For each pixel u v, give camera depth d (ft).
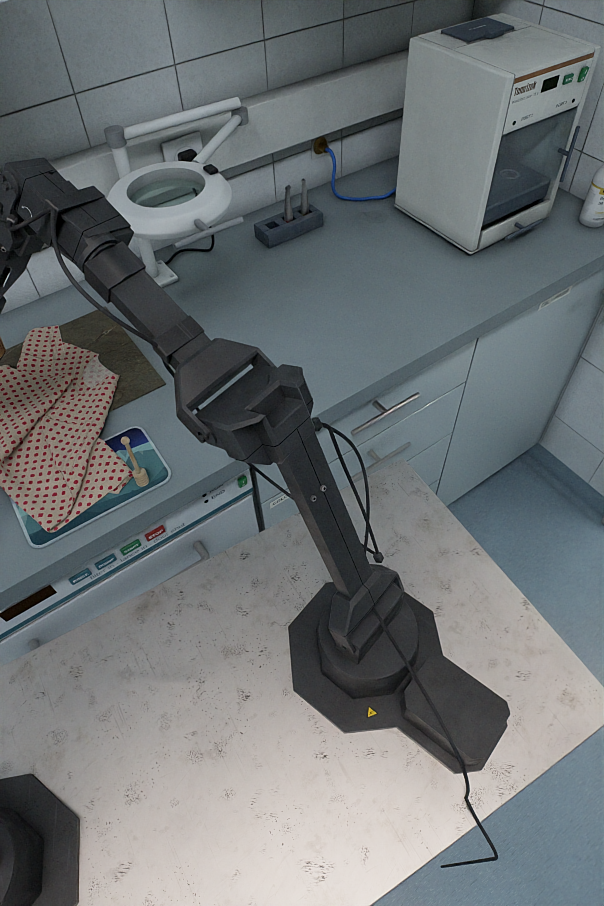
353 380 3.401
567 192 4.601
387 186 4.723
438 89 3.584
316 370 3.460
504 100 3.257
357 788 2.260
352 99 4.224
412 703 2.281
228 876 2.095
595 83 3.999
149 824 2.204
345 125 4.341
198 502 3.241
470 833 4.472
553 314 4.404
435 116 3.712
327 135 4.481
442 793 2.238
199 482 3.013
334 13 3.861
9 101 3.115
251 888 2.071
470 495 6.375
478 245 4.056
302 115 4.074
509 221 4.058
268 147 4.086
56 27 3.015
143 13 3.211
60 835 2.162
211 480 3.064
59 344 3.643
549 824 4.485
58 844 2.144
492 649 2.574
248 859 2.126
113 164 3.532
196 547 3.488
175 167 3.076
